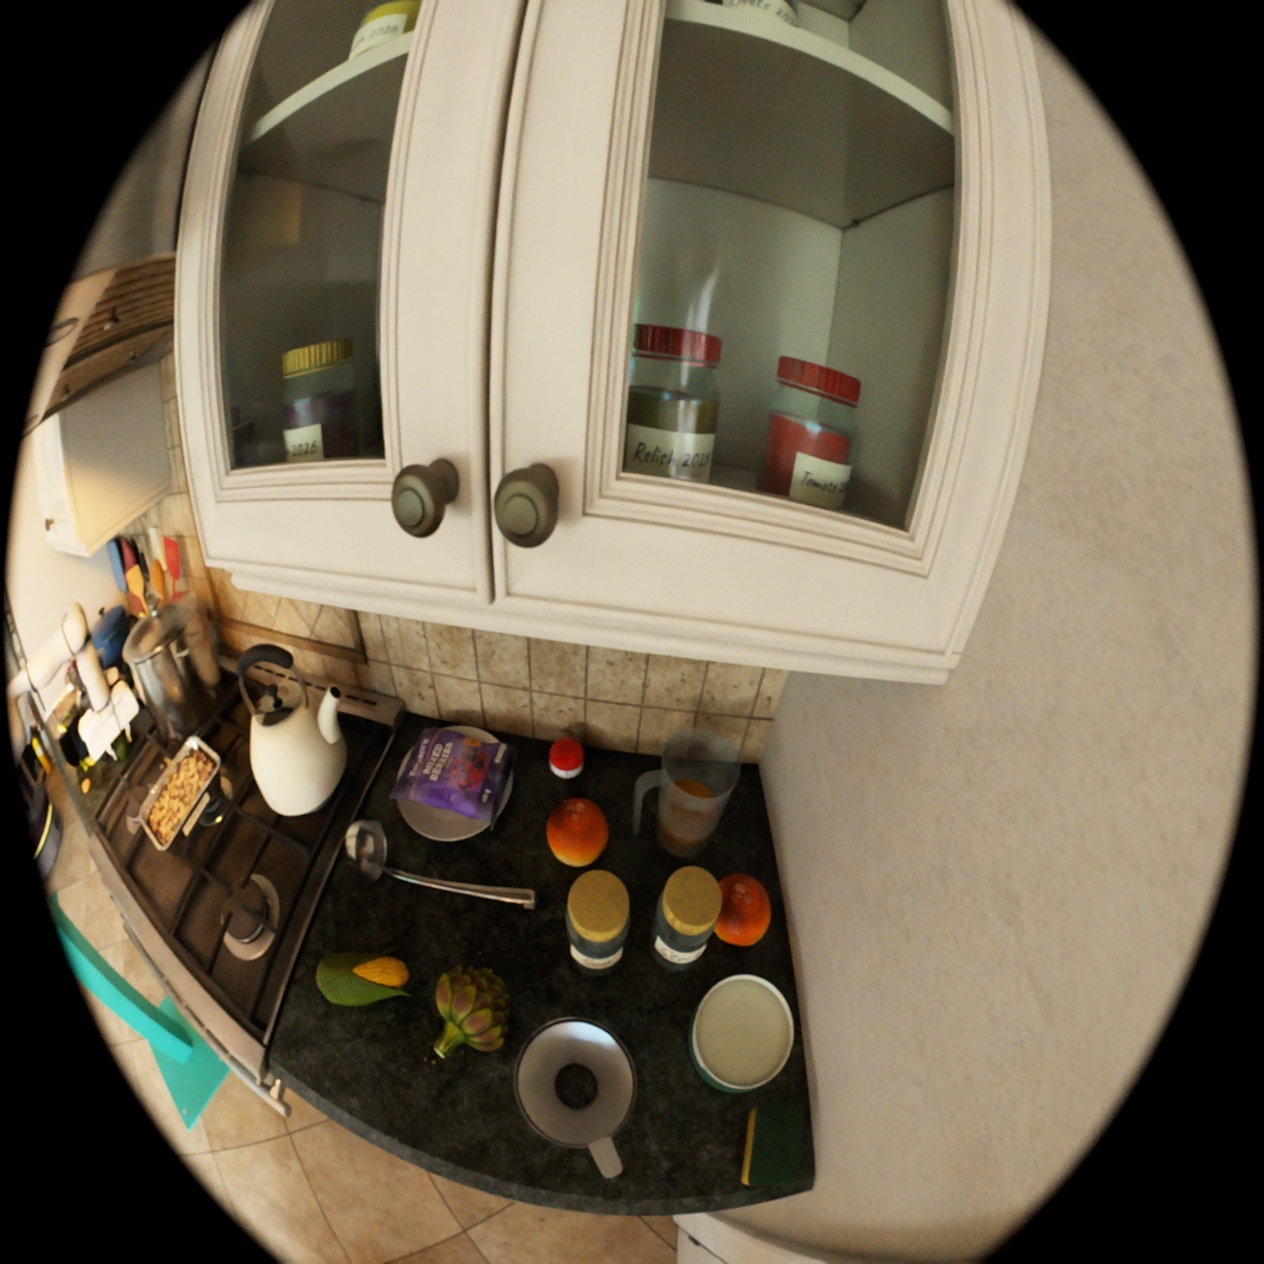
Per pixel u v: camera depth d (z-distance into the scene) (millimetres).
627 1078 325
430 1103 284
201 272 125
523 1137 282
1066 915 114
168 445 481
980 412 172
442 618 282
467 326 176
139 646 377
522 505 180
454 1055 341
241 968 298
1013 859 177
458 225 152
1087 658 139
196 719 514
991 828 207
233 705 656
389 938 434
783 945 502
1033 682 188
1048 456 171
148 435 409
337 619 671
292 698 507
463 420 198
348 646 698
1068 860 127
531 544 191
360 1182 425
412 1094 285
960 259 141
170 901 286
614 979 459
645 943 503
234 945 314
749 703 707
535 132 131
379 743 688
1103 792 111
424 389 190
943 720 289
